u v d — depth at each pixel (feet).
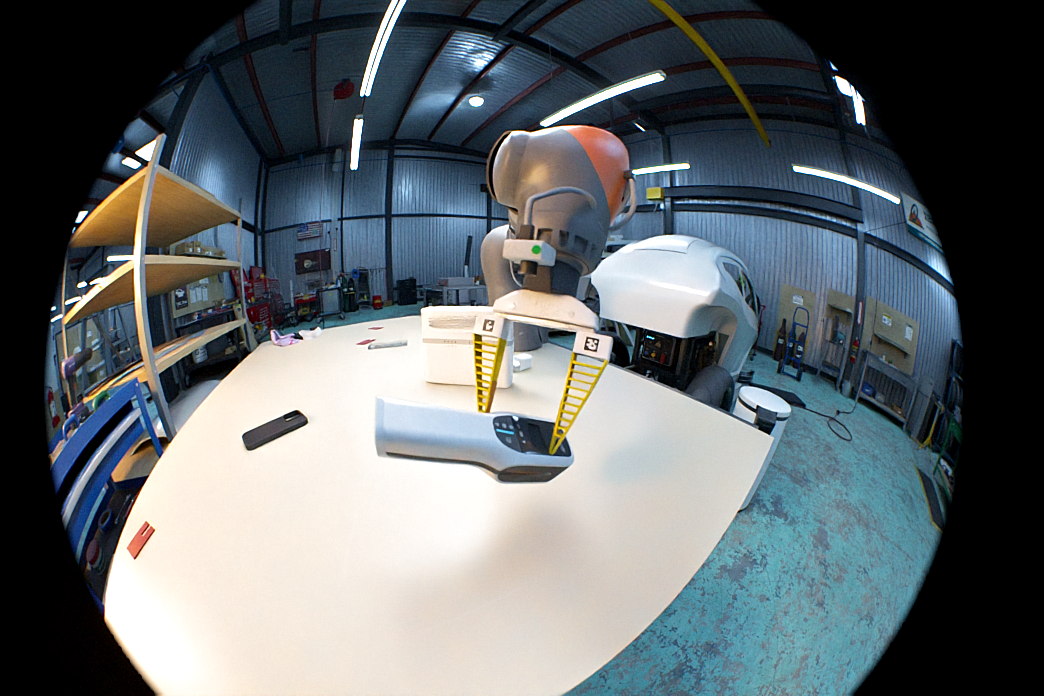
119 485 0.903
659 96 10.463
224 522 0.789
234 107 5.559
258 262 19.625
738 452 1.388
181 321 7.863
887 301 4.671
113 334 7.369
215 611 0.406
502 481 0.955
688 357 5.040
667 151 16.022
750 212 12.604
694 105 10.574
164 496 0.729
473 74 12.831
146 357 1.236
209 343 9.392
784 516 3.171
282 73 5.584
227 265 3.267
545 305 0.940
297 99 9.466
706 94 7.667
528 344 3.305
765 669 1.069
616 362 6.808
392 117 18.061
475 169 28.908
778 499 3.587
